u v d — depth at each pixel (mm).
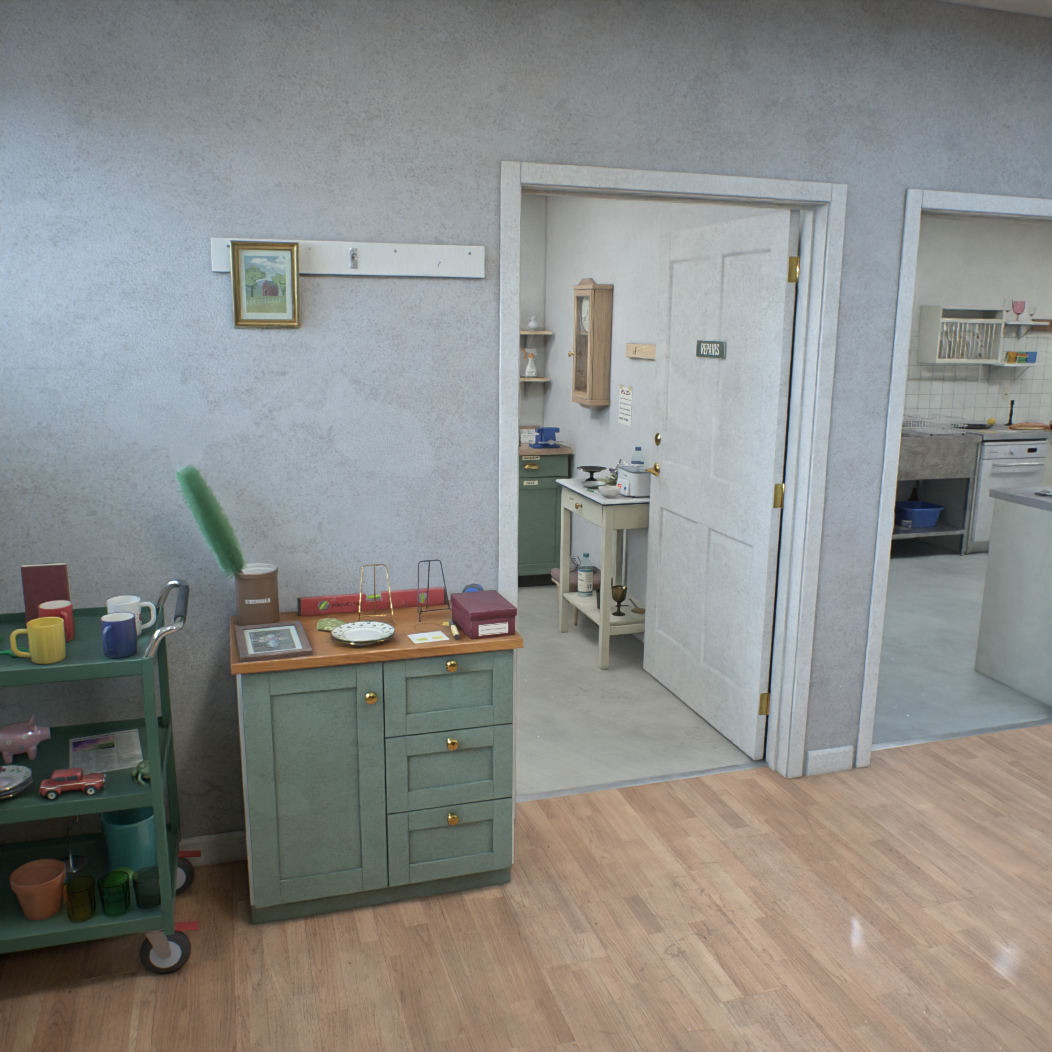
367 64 2630
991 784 3536
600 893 2837
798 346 3326
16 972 2444
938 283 7242
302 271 2675
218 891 2817
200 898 2781
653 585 4510
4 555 2608
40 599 2511
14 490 2582
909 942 2618
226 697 2877
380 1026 2284
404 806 2675
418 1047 2219
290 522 2827
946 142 3230
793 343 3608
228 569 2665
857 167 3148
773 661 3616
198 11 2478
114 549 2692
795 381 3377
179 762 2874
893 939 2631
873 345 3307
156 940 2416
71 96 2431
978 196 3297
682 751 3792
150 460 2673
